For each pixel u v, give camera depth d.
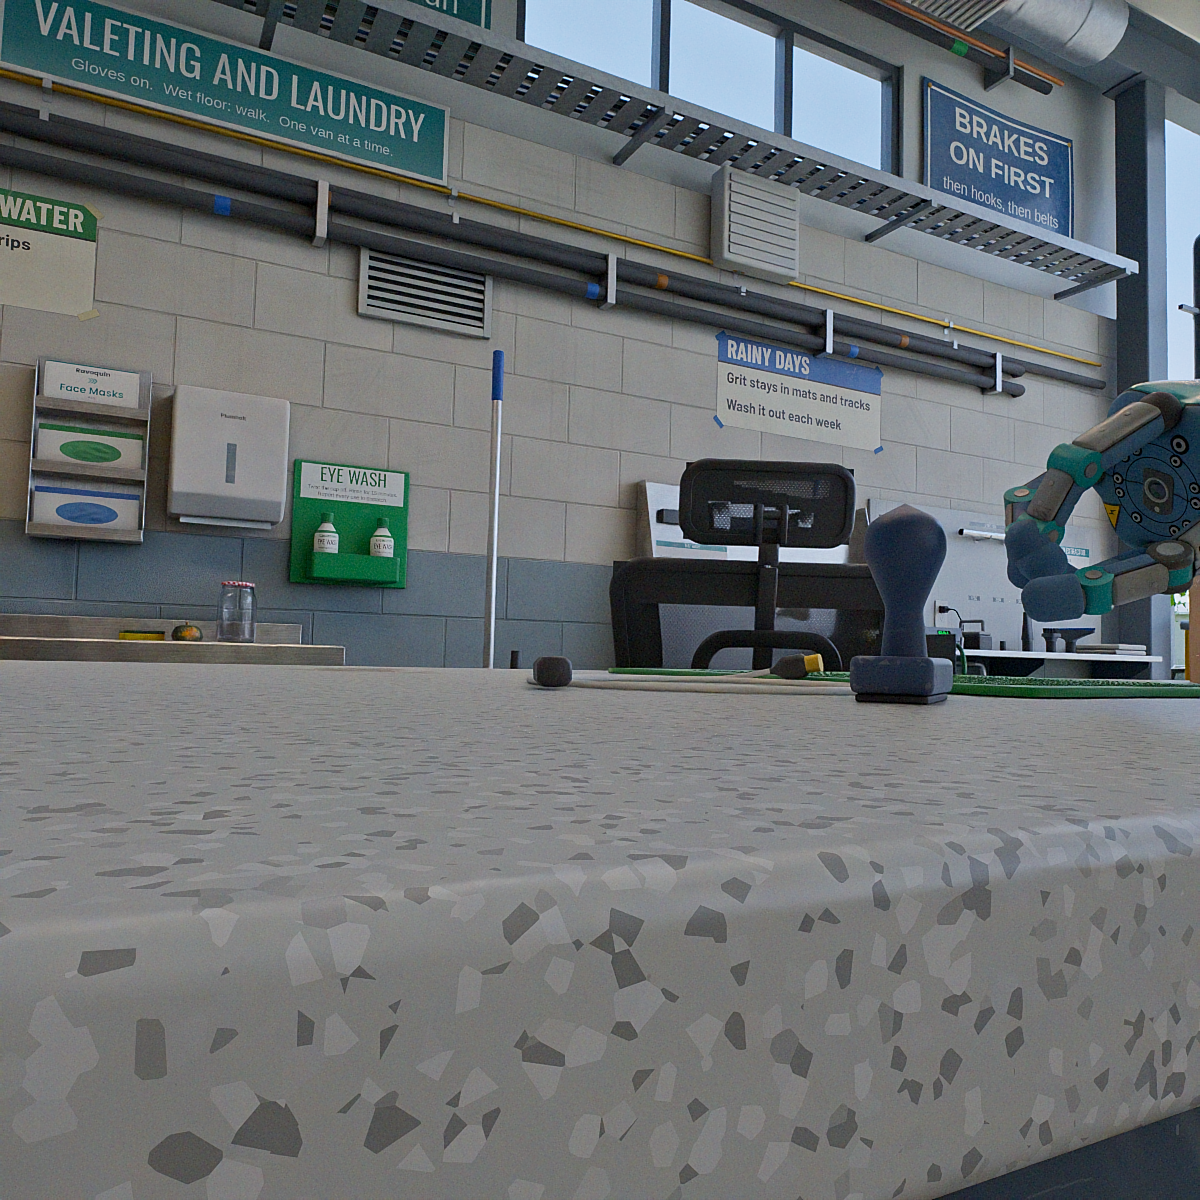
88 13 2.442
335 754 0.129
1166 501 0.382
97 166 2.450
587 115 3.042
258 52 2.641
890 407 3.758
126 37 2.482
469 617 2.883
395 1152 0.054
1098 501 4.361
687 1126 0.063
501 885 0.060
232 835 0.072
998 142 4.223
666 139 3.171
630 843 0.073
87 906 0.052
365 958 0.054
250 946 0.051
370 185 2.792
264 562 2.606
